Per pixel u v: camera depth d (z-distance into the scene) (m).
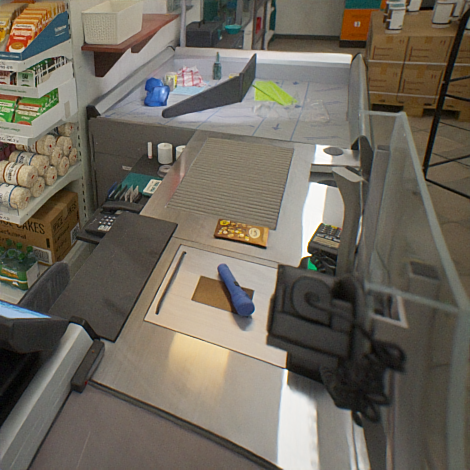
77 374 0.999
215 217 1.533
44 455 0.884
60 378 0.994
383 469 0.843
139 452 0.877
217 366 1.028
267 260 1.328
